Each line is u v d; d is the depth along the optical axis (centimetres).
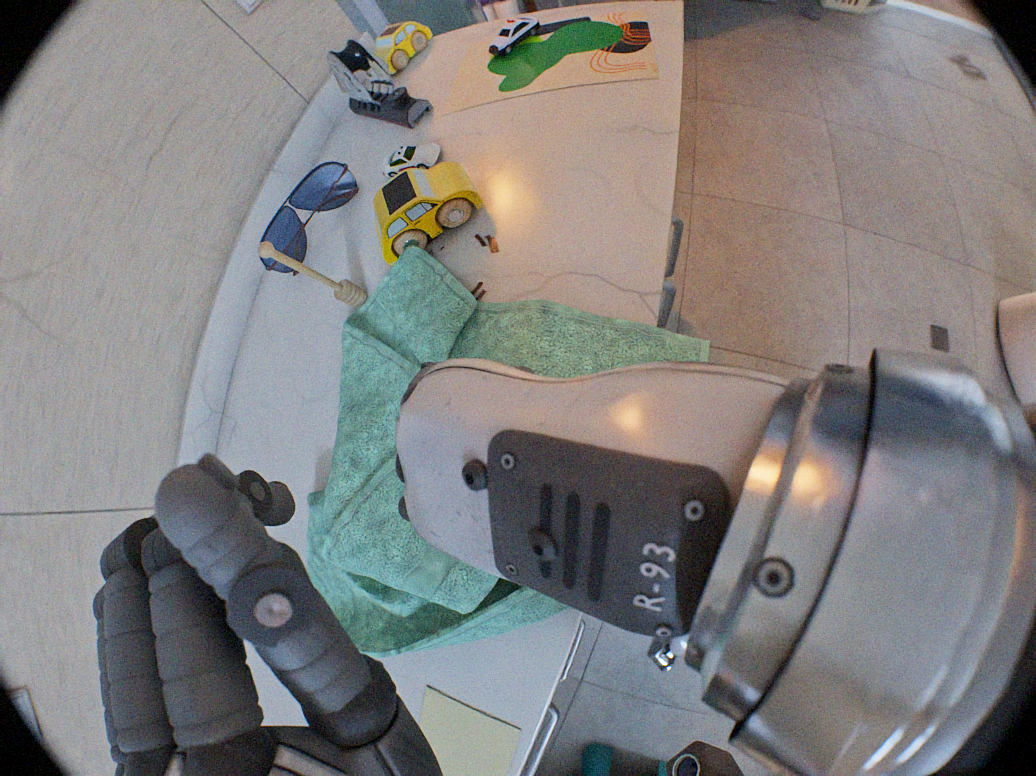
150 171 20.7
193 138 23.5
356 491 21.1
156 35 14.6
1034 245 52.6
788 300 90.8
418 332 24.6
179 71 18.6
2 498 12.0
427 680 21.6
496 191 26.4
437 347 23.2
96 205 17.0
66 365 17.8
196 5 16.1
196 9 16.3
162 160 21.4
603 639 92.6
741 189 100.1
